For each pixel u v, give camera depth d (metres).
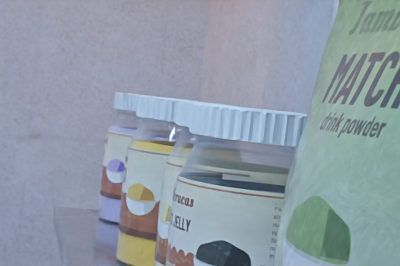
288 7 1.065
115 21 1.512
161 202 0.720
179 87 1.540
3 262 1.500
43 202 1.507
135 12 1.517
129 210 0.839
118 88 1.520
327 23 0.920
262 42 1.167
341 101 0.413
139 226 0.828
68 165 1.511
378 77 0.391
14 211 1.498
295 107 1.000
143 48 1.524
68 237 0.965
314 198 0.394
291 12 1.050
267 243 0.536
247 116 0.544
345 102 0.408
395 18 0.407
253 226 0.535
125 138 1.092
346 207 0.370
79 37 1.502
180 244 0.564
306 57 0.978
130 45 1.519
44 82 1.495
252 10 1.236
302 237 0.404
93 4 1.503
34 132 1.497
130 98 1.098
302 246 0.404
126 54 1.519
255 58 1.195
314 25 0.961
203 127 0.562
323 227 0.386
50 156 1.504
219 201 0.542
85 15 1.501
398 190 0.346
